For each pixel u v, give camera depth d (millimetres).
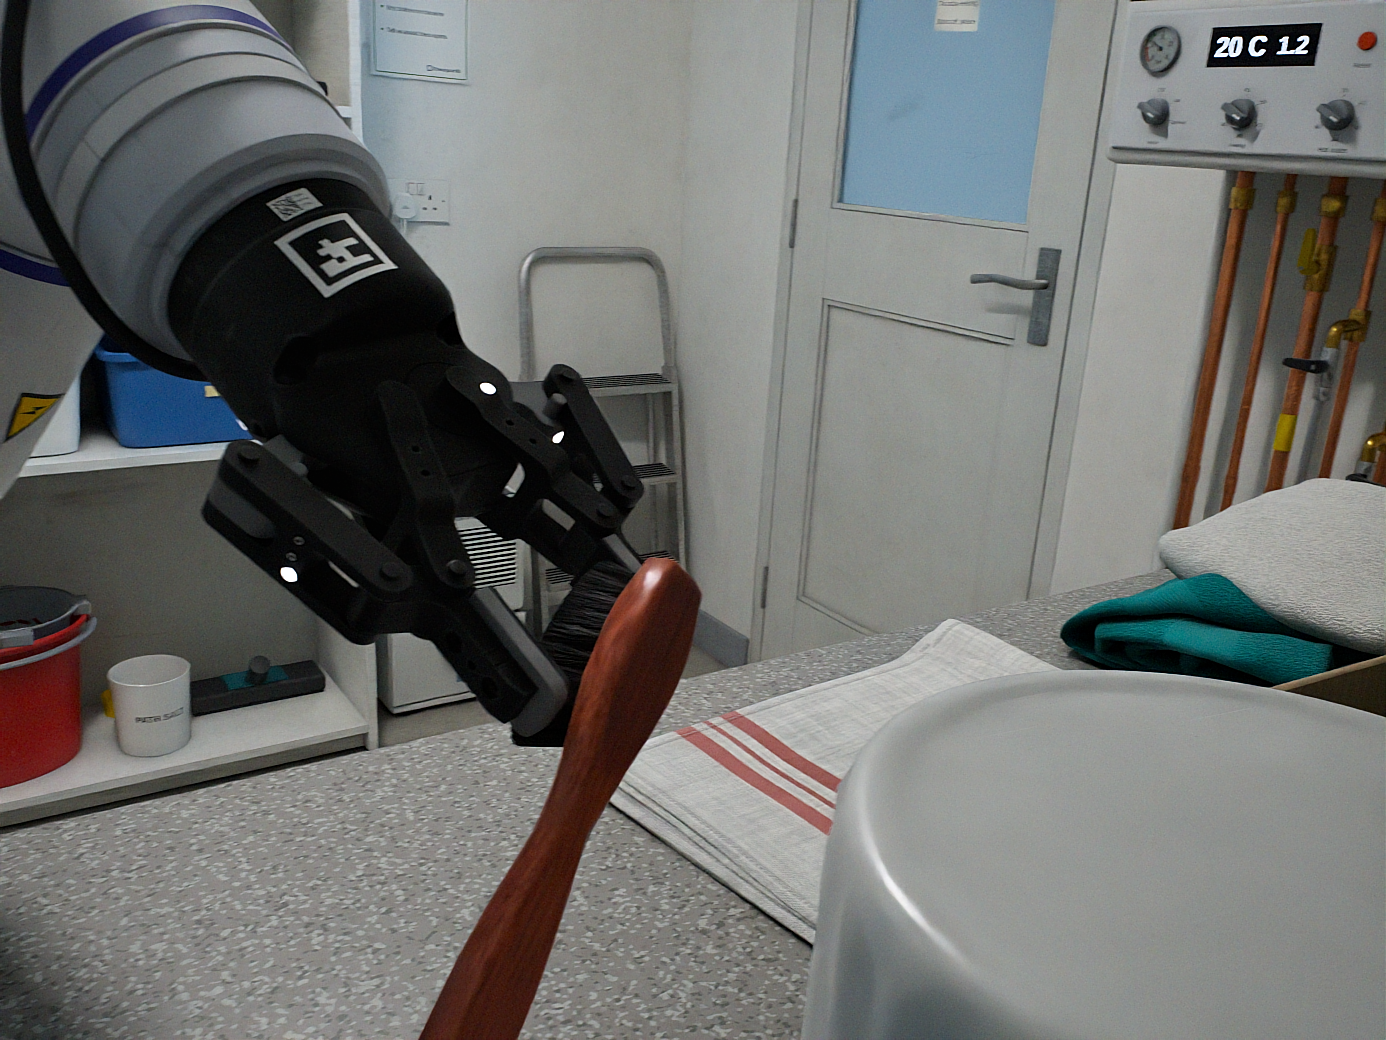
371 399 348
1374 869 65
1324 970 57
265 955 472
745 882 531
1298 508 795
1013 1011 52
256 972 462
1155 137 1495
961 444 2260
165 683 2225
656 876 537
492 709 322
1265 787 73
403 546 338
